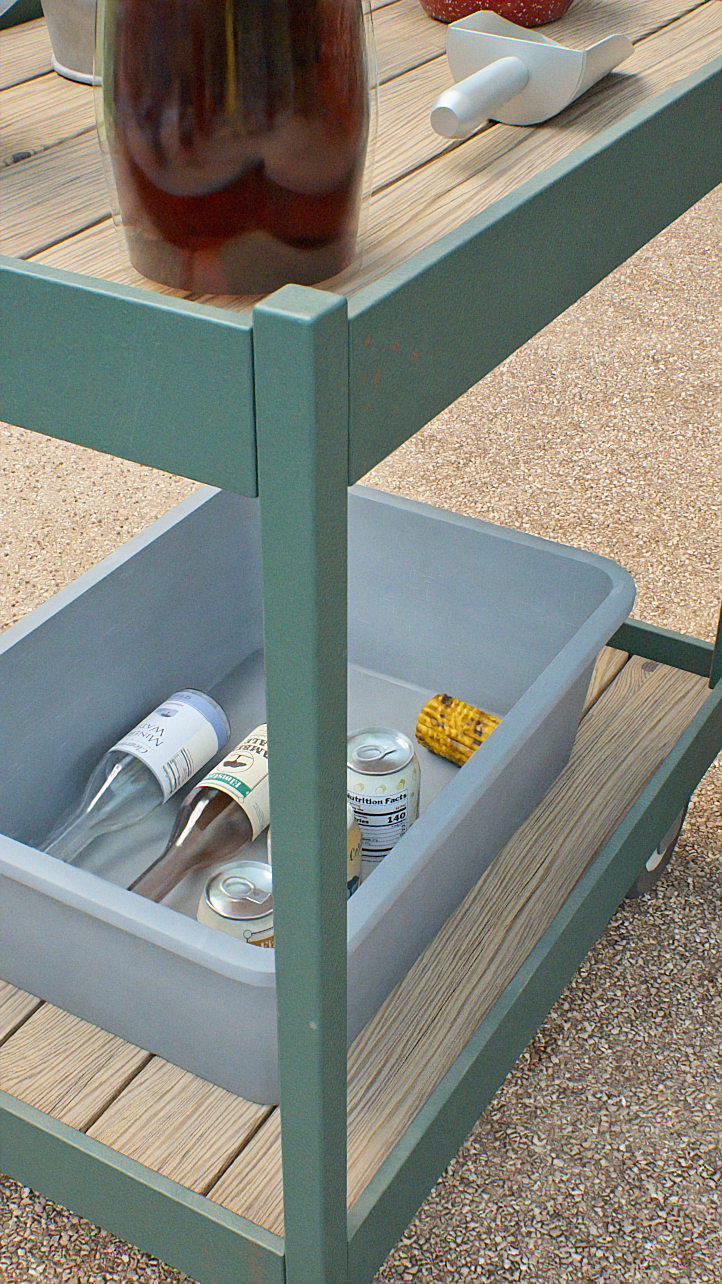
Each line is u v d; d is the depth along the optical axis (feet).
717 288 9.150
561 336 8.600
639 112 2.777
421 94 3.194
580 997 4.764
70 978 3.628
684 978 4.827
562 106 2.967
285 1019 2.716
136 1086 3.572
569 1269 4.019
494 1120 4.397
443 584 4.571
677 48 3.489
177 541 4.489
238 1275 3.235
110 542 6.862
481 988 3.815
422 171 2.815
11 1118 3.402
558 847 4.220
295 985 2.654
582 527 6.977
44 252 2.501
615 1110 4.425
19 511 7.074
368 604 4.736
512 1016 3.669
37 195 2.712
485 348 2.444
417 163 2.854
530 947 3.925
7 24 3.621
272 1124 3.489
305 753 2.362
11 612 6.413
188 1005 3.415
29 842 4.194
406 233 2.570
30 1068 3.611
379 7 3.789
